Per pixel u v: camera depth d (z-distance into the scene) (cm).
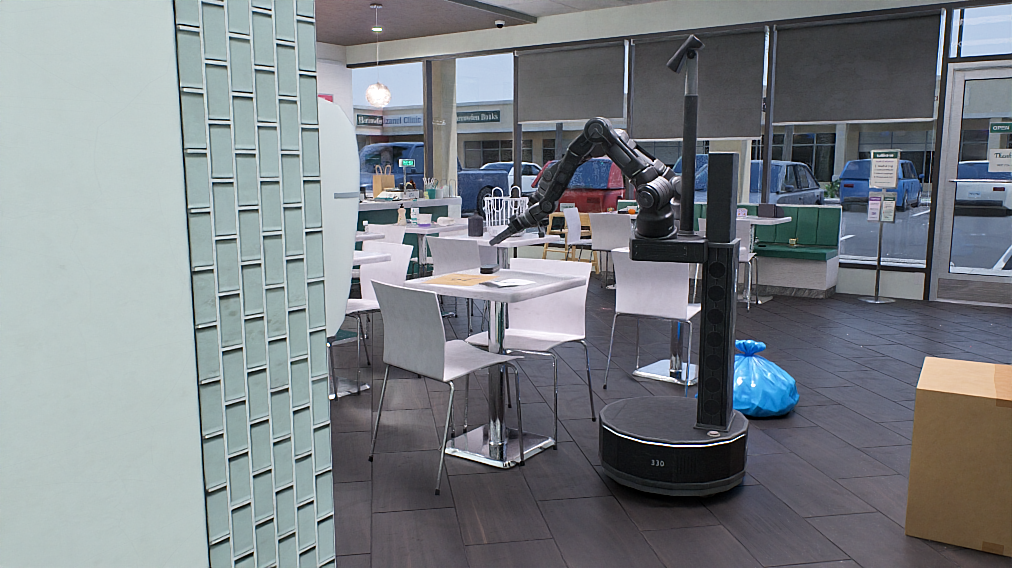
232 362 73.0
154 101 65.1
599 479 319.8
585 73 908.5
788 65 778.8
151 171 65.4
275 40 73.8
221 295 71.5
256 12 71.8
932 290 732.2
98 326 62.9
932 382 270.4
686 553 259.1
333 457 344.0
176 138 66.9
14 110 56.6
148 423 67.1
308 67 77.1
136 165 64.3
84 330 62.1
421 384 457.4
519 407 330.1
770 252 759.0
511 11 896.6
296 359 79.2
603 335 587.2
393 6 839.1
